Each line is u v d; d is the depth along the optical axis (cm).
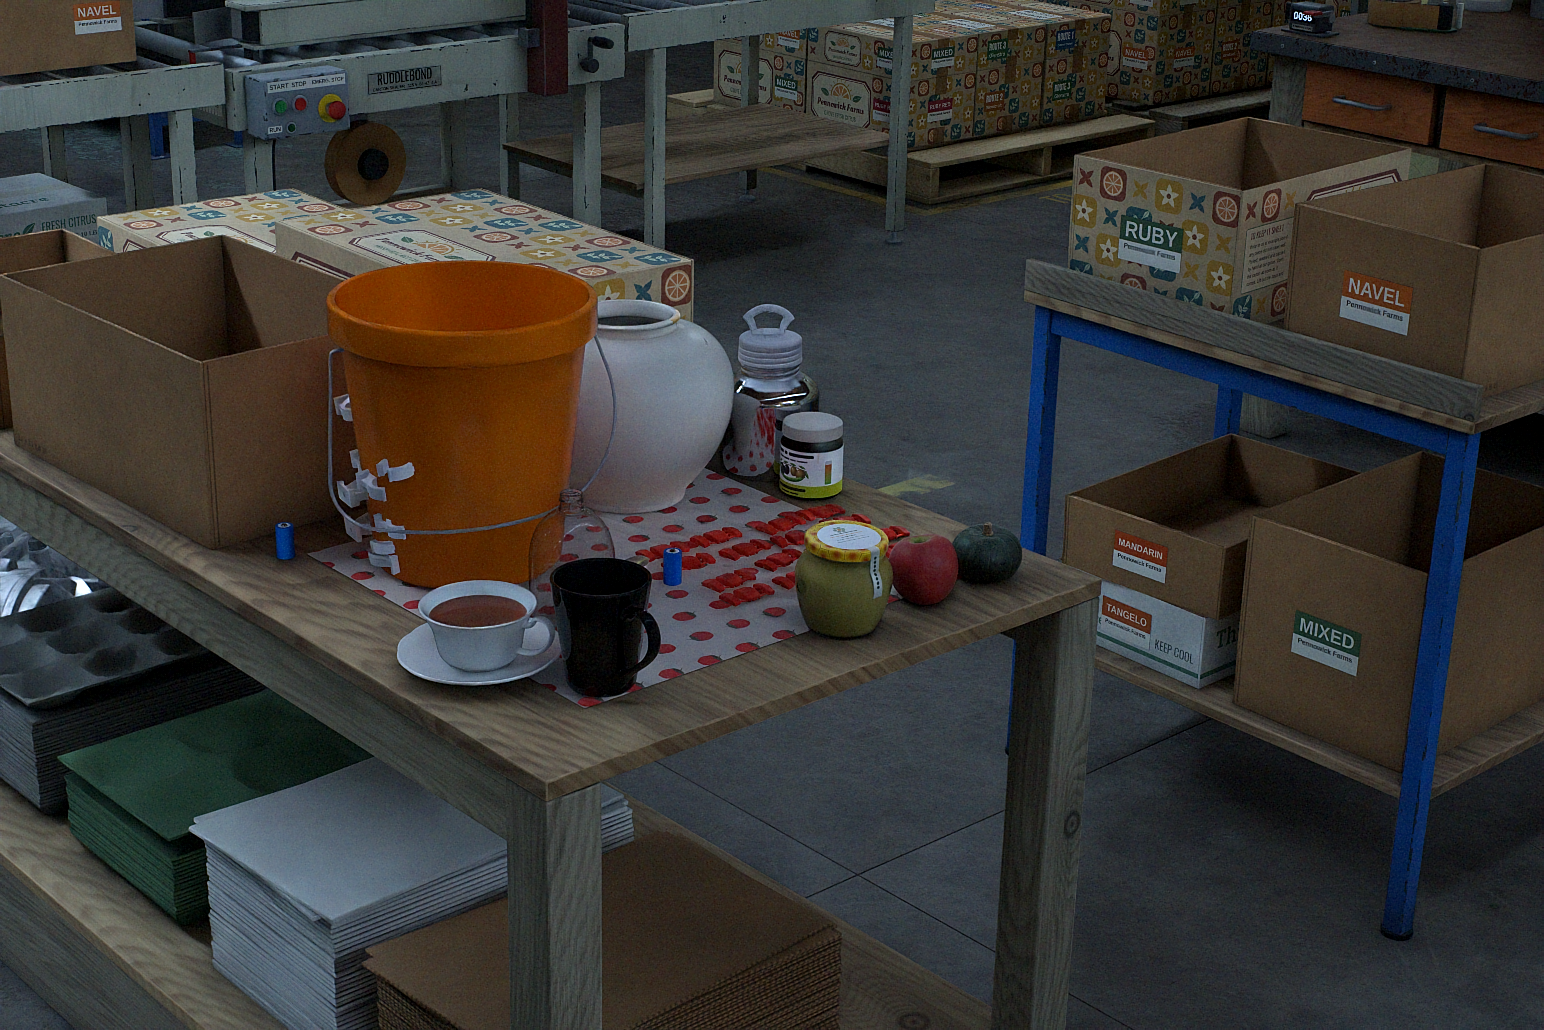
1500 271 292.7
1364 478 341.9
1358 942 317.3
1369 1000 304.1
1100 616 350.8
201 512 241.2
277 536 238.9
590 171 577.8
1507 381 300.9
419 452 225.6
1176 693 338.2
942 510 464.3
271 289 275.0
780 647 222.6
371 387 225.2
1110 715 380.4
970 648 403.4
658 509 253.8
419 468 226.4
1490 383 298.4
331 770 291.4
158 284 276.2
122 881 289.2
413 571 232.3
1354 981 308.2
